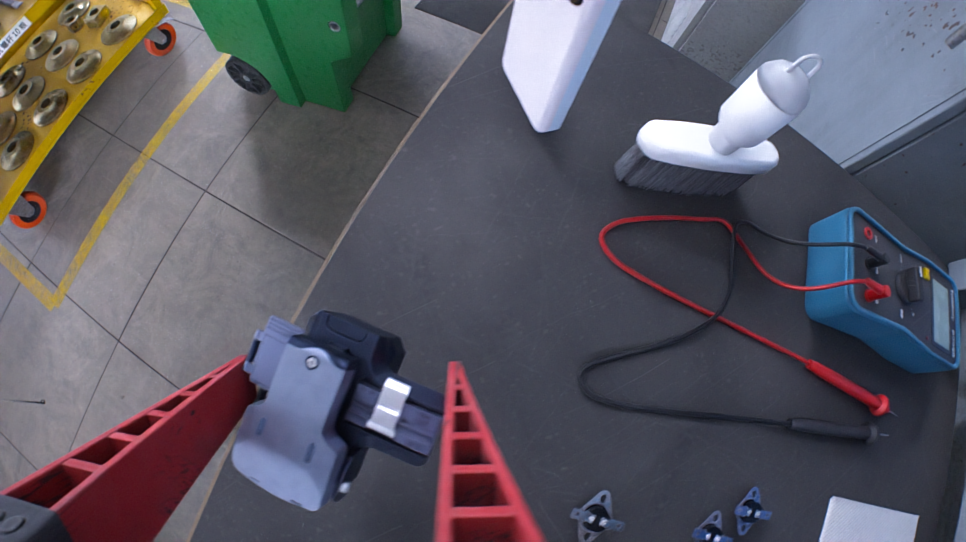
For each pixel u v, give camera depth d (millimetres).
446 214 237
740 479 223
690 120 287
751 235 269
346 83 1044
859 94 407
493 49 274
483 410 213
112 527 60
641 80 289
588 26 164
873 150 358
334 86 1005
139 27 890
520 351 224
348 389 132
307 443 113
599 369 228
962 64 249
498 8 1308
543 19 191
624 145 269
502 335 225
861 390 240
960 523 205
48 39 845
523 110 264
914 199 368
